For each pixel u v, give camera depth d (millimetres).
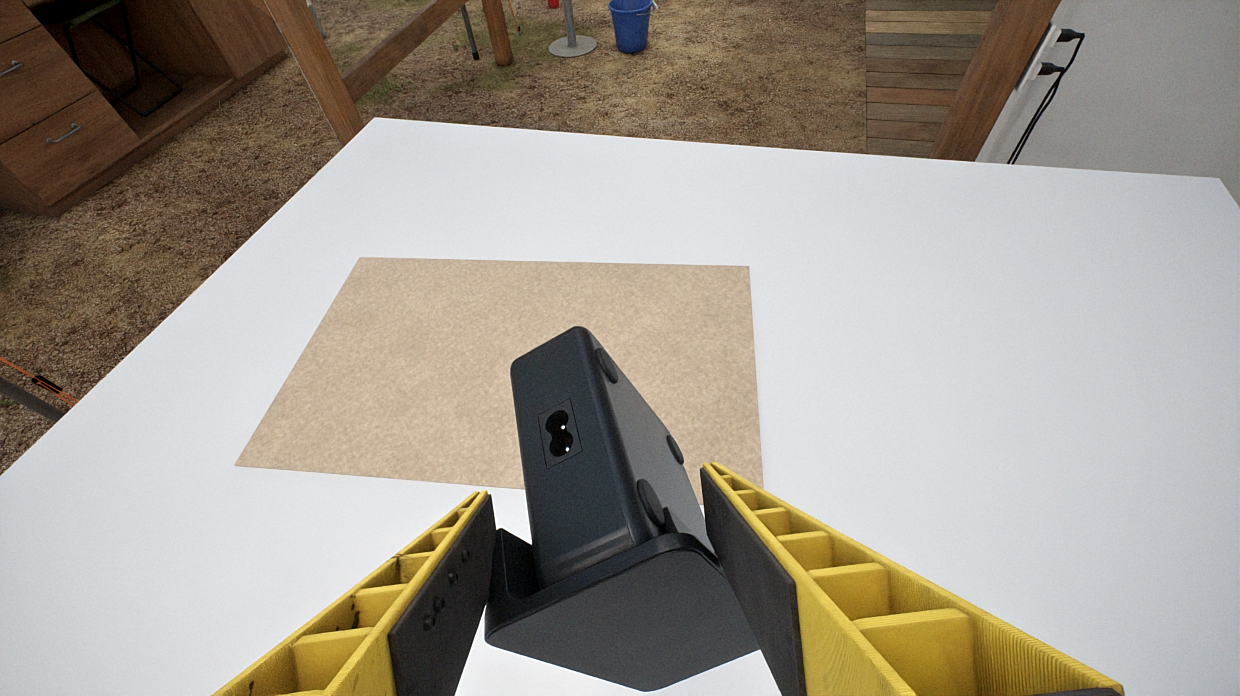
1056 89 1294
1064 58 1347
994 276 621
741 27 2878
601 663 157
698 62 2666
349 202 824
